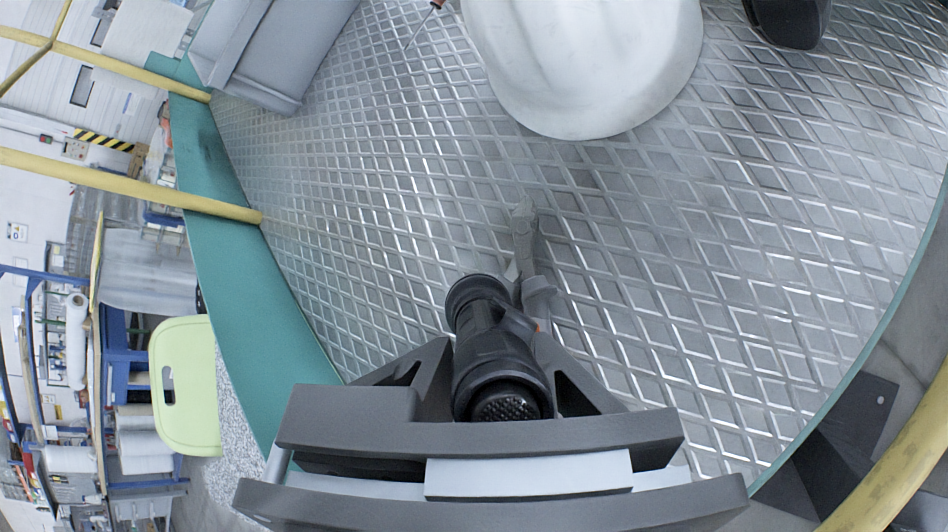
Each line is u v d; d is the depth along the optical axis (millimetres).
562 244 330
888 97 186
